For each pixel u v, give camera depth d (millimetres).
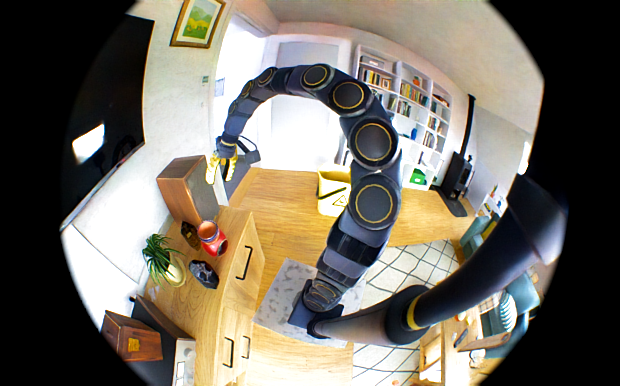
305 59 1266
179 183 335
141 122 155
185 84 365
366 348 440
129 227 145
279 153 2010
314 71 142
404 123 1857
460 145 1823
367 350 420
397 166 122
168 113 341
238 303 419
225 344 176
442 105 1348
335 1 363
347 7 451
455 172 1835
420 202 1903
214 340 144
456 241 1217
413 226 1495
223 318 262
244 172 2033
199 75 436
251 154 269
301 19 874
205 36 224
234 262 459
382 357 312
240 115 265
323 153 2032
